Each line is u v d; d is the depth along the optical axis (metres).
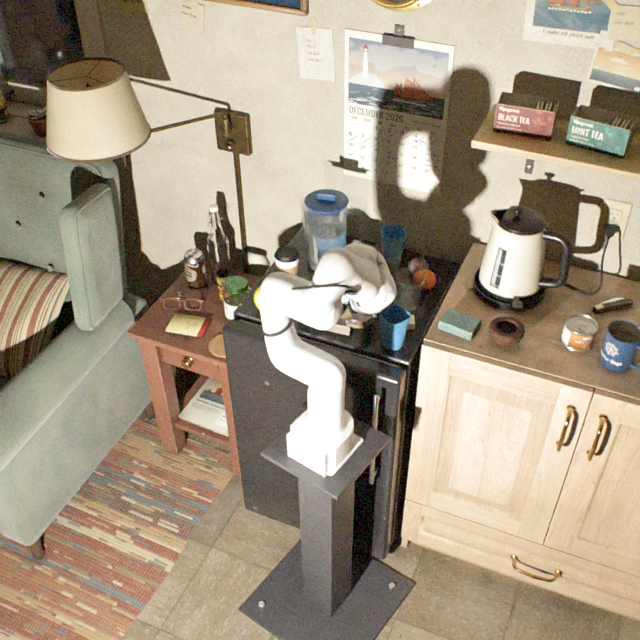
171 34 2.146
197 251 2.454
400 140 2.059
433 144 2.027
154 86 2.283
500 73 1.840
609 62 1.718
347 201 2.039
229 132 2.219
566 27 1.710
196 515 2.536
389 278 1.713
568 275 2.040
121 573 2.371
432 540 2.325
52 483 2.273
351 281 1.522
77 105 1.874
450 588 2.335
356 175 2.186
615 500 1.906
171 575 2.372
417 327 1.978
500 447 1.954
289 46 2.023
